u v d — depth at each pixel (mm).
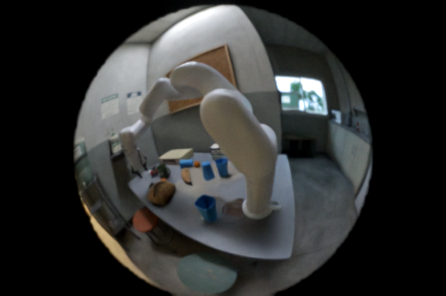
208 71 219
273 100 640
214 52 600
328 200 761
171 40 611
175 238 812
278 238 222
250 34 404
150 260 405
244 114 166
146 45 608
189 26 442
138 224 503
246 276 357
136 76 832
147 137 1291
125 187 912
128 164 999
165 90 287
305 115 1882
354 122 631
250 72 610
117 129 804
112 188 701
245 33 411
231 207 406
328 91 1215
